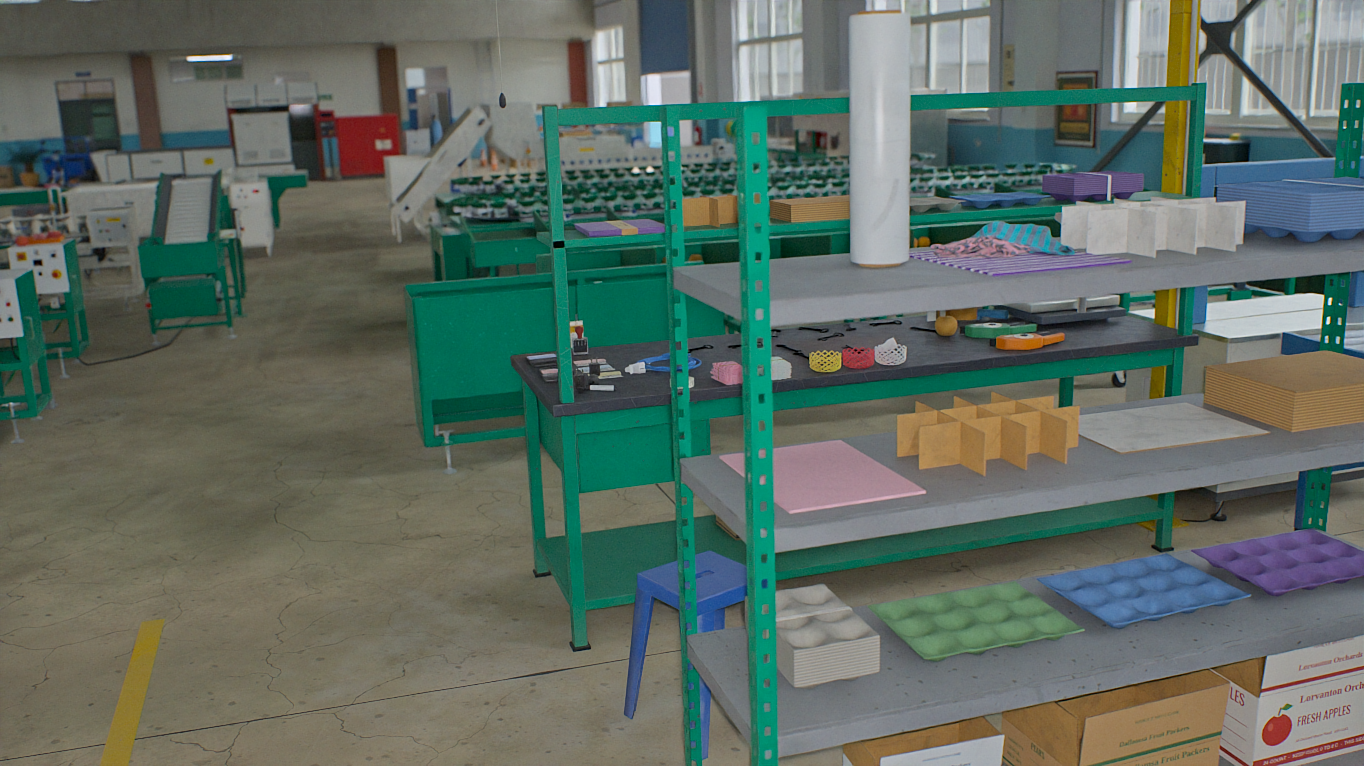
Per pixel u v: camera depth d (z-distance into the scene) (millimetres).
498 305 5892
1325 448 2558
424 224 16624
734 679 2545
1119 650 2601
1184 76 4482
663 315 6148
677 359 2613
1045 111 13761
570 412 3778
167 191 10502
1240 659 2617
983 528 4483
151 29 30992
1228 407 2865
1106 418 2826
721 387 3909
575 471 3868
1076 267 2353
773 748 2311
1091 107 13125
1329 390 2684
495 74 35264
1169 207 2536
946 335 4532
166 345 9395
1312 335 4706
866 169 2400
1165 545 4633
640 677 3578
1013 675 2513
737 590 3347
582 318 6028
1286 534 3122
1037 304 4626
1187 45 4457
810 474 2501
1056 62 13667
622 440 3951
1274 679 2789
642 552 4379
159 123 32933
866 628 2521
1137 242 2498
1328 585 2878
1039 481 2417
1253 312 5144
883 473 2489
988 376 4241
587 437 3913
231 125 27915
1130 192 4237
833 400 4084
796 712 2400
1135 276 2319
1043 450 2589
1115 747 2683
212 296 9164
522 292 5912
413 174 15524
